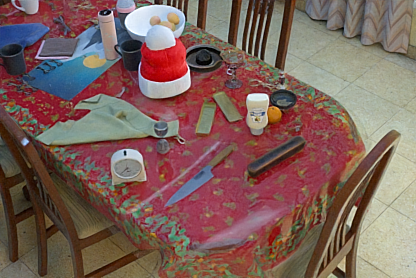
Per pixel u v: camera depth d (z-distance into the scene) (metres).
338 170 1.958
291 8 2.523
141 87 2.261
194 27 2.606
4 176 2.408
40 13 2.720
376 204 2.869
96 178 1.956
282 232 1.851
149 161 2.009
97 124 2.129
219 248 1.744
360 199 2.204
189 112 2.190
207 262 1.778
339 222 1.911
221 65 2.391
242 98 2.243
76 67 2.405
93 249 2.710
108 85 2.318
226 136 2.091
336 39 3.902
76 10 2.725
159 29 2.135
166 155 2.028
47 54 2.454
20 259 2.678
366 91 3.501
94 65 2.413
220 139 2.081
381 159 1.857
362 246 2.691
